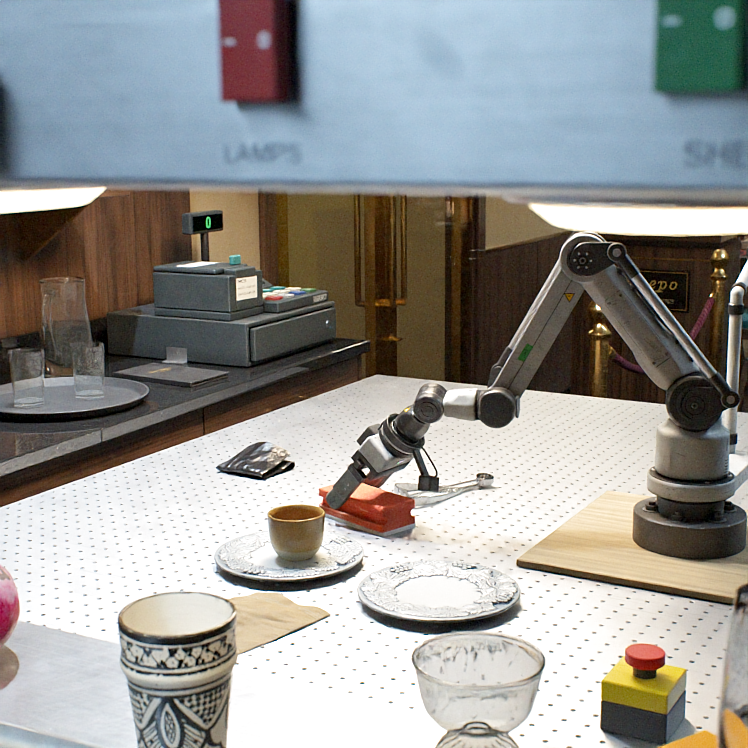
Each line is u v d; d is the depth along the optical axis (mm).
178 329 2919
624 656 1292
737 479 1790
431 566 1669
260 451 2203
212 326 2871
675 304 5236
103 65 392
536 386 6015
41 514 1965
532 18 324
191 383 2643
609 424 2519
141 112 389
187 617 930
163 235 3301
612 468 2197
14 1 405
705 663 1400
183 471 2203
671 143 313
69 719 996
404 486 2029
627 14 312
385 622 1524
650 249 5251
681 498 1707
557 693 1329
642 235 5245
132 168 394
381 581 1617
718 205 429
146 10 381
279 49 354
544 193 333
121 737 966
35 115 409
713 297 4626
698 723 1260
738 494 2036
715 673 1374
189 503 2015
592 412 2625
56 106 404
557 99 325
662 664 1233
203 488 2098
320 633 1493
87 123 399
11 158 417
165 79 382
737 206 431
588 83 320
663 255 5230
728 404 1667
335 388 3114
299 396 2961
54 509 1989
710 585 1603
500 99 332
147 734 877
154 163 390
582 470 2186
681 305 5225
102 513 1966
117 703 1023
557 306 1765
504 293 5548
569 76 322
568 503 1996
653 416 2584
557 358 6252
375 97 350
